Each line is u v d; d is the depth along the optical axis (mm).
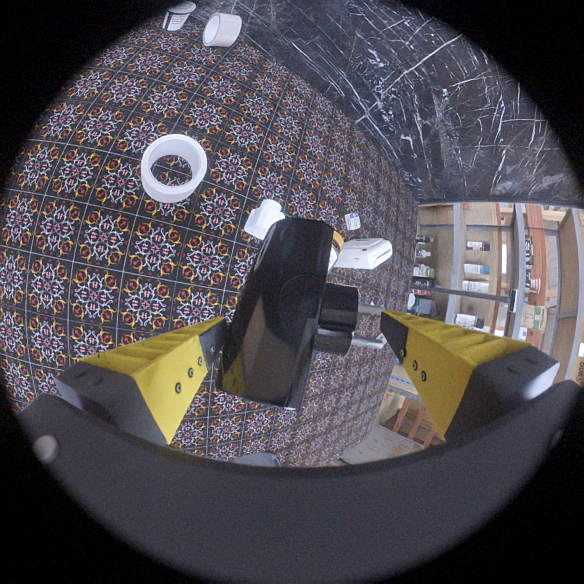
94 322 224
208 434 361
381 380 850
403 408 2694
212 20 166
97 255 221
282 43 275
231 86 295
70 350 195
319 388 567
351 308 91
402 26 149
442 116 375
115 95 164
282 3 147
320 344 94
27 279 138
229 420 392
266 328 84
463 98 272
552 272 2507
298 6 155
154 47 160
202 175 266
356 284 614
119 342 252
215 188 327
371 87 376
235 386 74
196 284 330
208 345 82
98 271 224
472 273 1207
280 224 115
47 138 107
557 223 2101
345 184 539
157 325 293
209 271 342
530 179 365
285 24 212
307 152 442
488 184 548
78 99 118
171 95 231
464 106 296
